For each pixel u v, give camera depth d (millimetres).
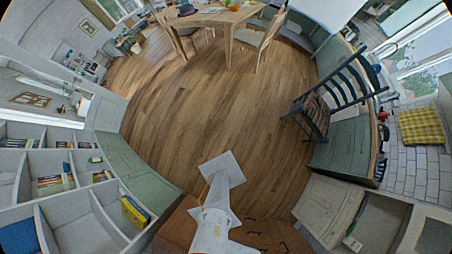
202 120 1092
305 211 698
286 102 1116
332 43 574
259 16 807
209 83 1142
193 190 1007
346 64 233
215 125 1085
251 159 1046
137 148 1056
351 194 274
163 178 929
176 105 1114
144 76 1193
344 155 455
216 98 1118
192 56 1207
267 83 1143
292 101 1119
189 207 643
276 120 1091
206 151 1057
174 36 661
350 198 264
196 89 1134
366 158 213
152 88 1154
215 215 275
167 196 696
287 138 1068
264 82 1145
